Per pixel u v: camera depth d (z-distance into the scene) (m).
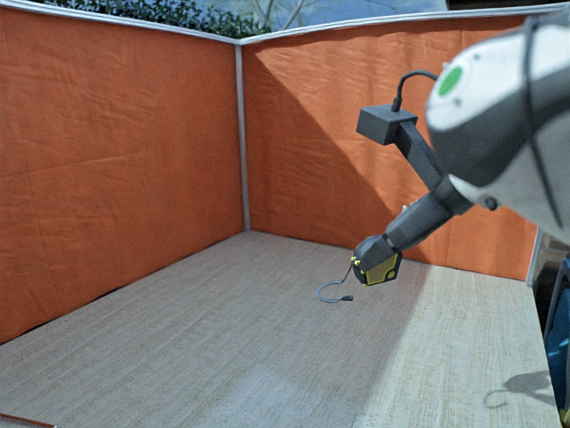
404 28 1.021
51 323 0.858
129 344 0.791
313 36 1.210
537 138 0.140
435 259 1.189
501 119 0.144
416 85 1.066
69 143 0.871
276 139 1.434
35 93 0.753
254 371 0.709
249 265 1.255
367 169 1.251
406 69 1.064
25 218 0.786
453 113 0.171
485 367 0.661
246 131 1.510
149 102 1.080
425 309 0.916
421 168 0.361
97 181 0.972
